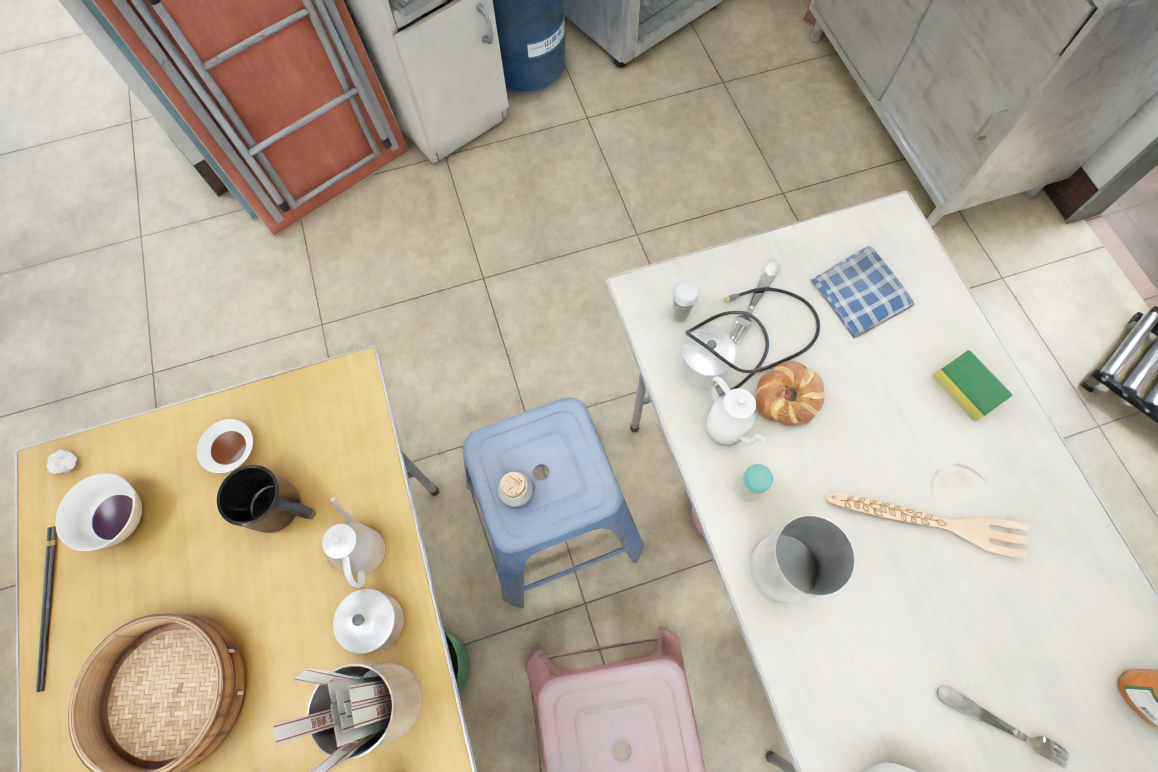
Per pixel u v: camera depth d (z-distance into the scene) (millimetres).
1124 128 1789
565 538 1291
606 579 1672
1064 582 965
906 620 949
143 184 2153
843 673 925
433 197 2117
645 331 1127
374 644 885
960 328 1121
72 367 1912
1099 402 1829
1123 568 971
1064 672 921
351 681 776
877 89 2057
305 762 893
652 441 1805
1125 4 1317
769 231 1200
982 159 1736
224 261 2039
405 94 1913
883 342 1113
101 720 899
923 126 1931
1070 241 2024
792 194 2103
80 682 869
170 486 1037
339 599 971
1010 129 1623
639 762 1126
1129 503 1724
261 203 1968
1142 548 1681
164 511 1023
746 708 1558
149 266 2036
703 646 1610
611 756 1130
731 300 1140
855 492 1019
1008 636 939
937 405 1070
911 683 919
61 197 2139
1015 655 930
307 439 1063
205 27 1582
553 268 2013
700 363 1027
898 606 957
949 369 1061
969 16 1658
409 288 1994
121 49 1581
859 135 2187
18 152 2211
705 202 2095
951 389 1063
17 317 1975
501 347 1916
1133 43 1450
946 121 1839
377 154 2083
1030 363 1875
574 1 2225
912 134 1986
